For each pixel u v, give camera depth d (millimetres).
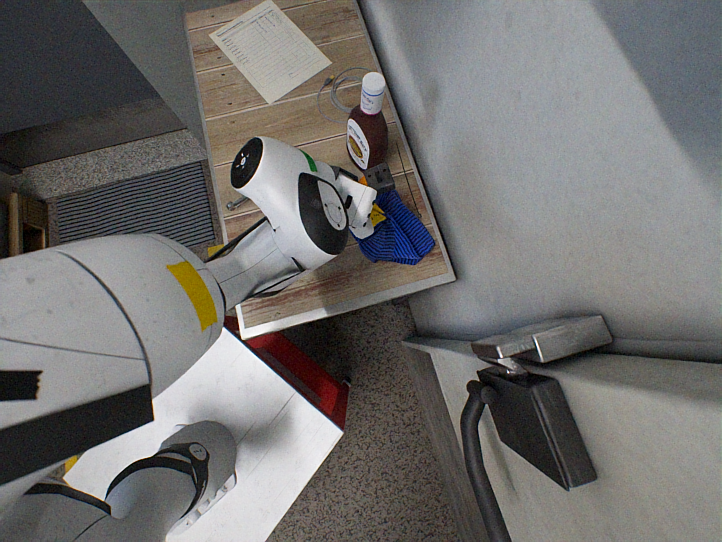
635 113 252
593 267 335
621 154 273
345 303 678
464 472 817
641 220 271
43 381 125
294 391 700
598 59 270
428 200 793
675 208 242
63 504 352
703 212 225
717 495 181
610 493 273
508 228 474
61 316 136
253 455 671
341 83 810
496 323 600
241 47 839
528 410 311
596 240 322
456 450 841
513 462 473
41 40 1074
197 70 823
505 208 468
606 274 321
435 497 1242
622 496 259
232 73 820
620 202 285
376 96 536
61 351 132
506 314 552
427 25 554
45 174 1589
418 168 803
